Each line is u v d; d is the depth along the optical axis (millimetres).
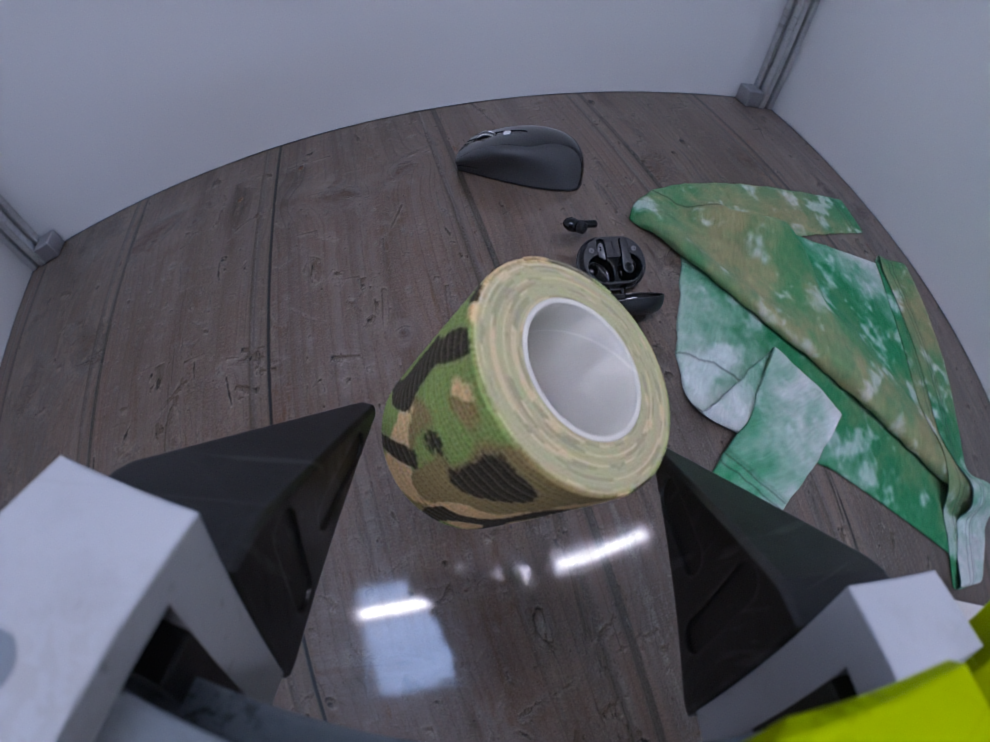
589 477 66
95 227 352
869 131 320
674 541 77
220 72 287
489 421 63
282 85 327
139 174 337
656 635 191
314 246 314
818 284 296
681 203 335
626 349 86
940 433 229
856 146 347
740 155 386
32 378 261
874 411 235
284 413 250
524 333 72
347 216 329
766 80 416
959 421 239
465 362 66
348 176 354
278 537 50
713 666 51
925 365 261
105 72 225
